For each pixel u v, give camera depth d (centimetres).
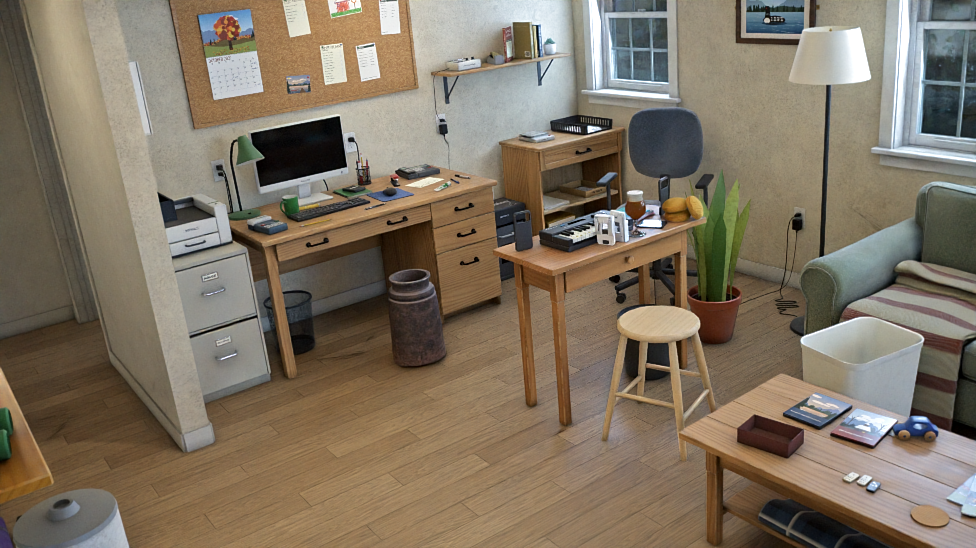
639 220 393.6
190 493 351.1
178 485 357.5
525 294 376.0
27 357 501.4
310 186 503.4
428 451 365.9
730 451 267.7
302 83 484.9
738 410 290.5
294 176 474.6
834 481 248.1
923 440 263.4
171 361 369.6
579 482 334.6
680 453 342.2
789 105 469.7
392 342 447.6
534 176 548.7
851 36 384.0
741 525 301.1
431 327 439.8
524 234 365.8
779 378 308.8
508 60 547.4
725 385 396.8
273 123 481.6
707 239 418.5
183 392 375.9
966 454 254.4
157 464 374.9
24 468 118.2
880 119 427.6
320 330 501.1
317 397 421.8
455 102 548.8
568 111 605.1
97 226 412.1
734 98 498.2
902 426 265.7
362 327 499.8
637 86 568.9
